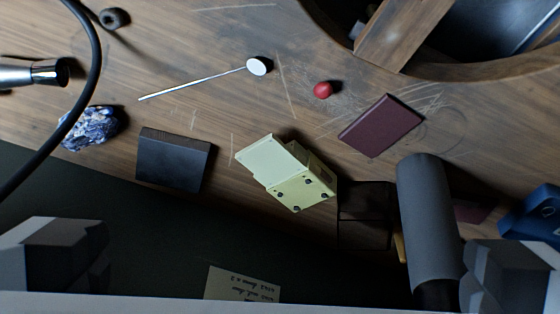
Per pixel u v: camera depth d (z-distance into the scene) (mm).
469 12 754
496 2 739
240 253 771
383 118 617
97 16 552
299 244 834
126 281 663
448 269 538
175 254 720
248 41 560
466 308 98
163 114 655
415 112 615
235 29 550
